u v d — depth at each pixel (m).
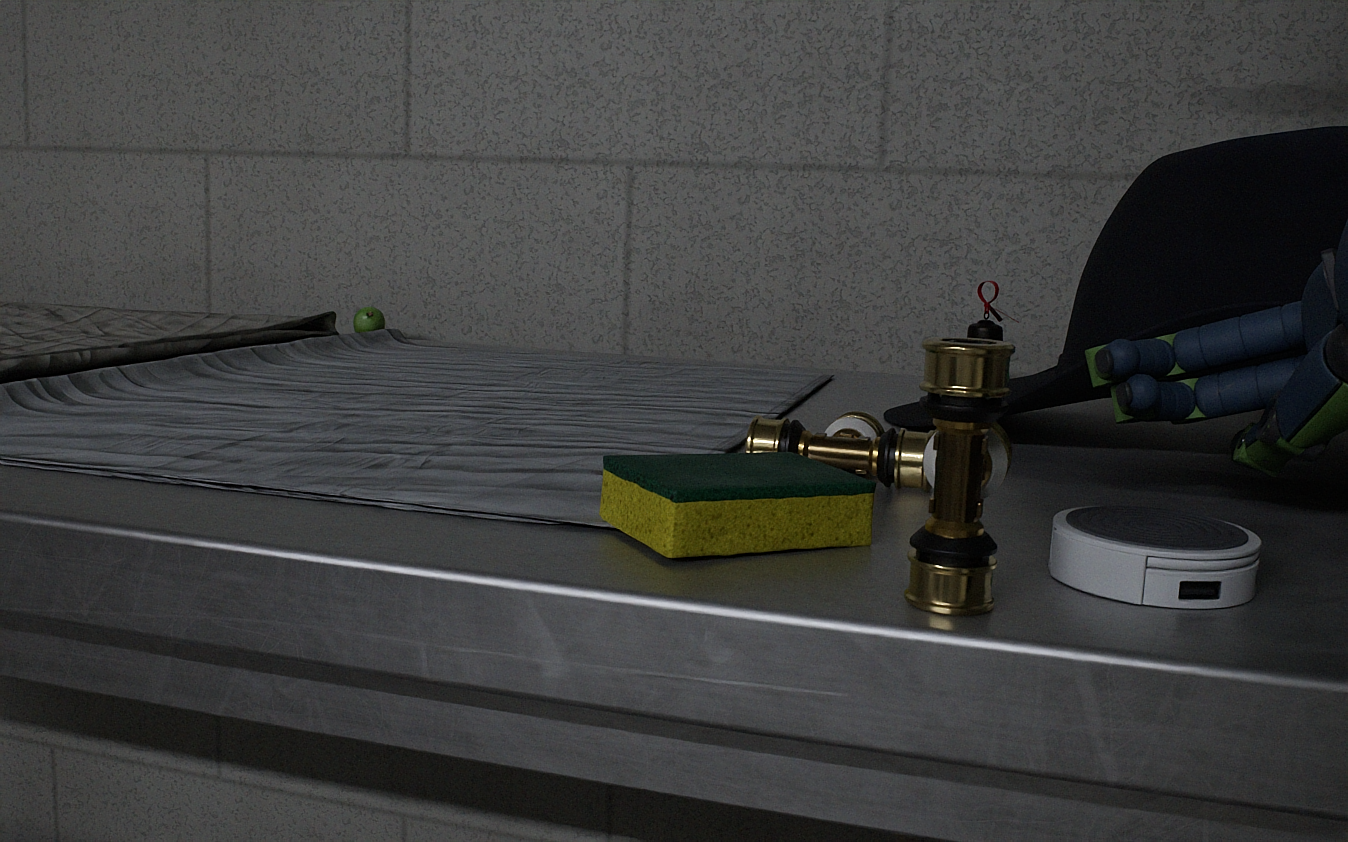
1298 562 0.434
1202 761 0.330
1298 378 0.425
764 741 0.410
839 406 0.768
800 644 0.357
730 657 0.363
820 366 0.993
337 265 1.102
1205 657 0.331
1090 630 0.351
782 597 0.371
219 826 1.223
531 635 0.381
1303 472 0.606
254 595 0.407
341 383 0.751
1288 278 0.586
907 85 0.945
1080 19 0.904
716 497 0.403
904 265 0.964
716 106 0.988
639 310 1.029
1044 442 0.665
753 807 0.415
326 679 0.455
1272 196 0.620
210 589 0.412
